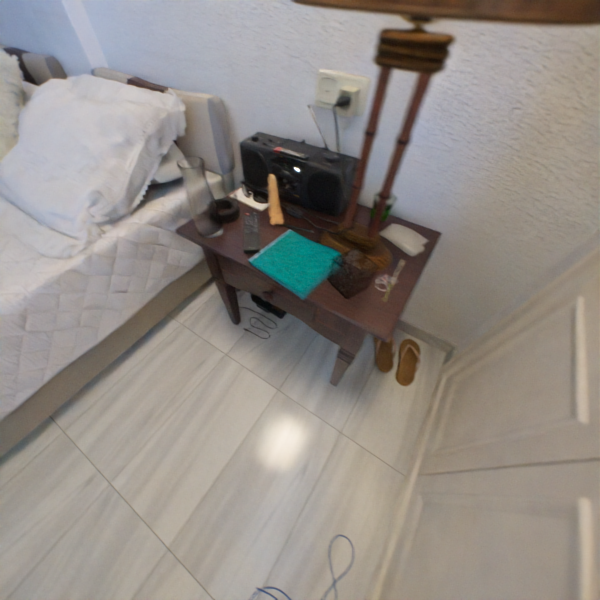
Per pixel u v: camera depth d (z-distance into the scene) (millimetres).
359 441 954
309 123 828
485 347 835
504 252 765
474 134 625
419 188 776
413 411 1020
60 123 744
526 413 520
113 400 1035
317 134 837
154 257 971
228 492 859
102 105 731
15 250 777
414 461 881
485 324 957
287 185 858
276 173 820
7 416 807
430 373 1116
